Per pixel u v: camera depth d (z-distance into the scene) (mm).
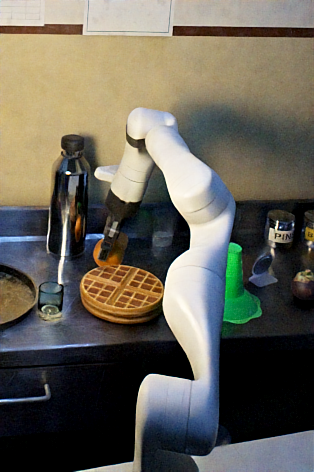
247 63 2006
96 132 1988
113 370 1643
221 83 2009
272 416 2320
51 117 1957
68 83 1941
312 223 2031
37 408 1637
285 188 2122
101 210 2016
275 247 2032
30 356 1598
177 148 1554
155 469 1109
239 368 2254
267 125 2062
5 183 1984
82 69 1937
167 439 1080
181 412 1079
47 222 2000
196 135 2036
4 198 1995
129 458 1731
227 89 2016
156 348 1642
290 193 2128
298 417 2337
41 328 1658
